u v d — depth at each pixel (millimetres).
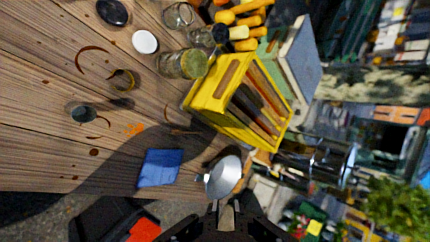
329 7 3730
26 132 393
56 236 1232
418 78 1774
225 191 870
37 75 386
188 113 644
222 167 902
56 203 1186
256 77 662
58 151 435
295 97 1316
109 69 470
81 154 468
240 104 676
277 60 999
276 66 1054
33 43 374
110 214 1181
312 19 3324
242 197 2866
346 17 2874
